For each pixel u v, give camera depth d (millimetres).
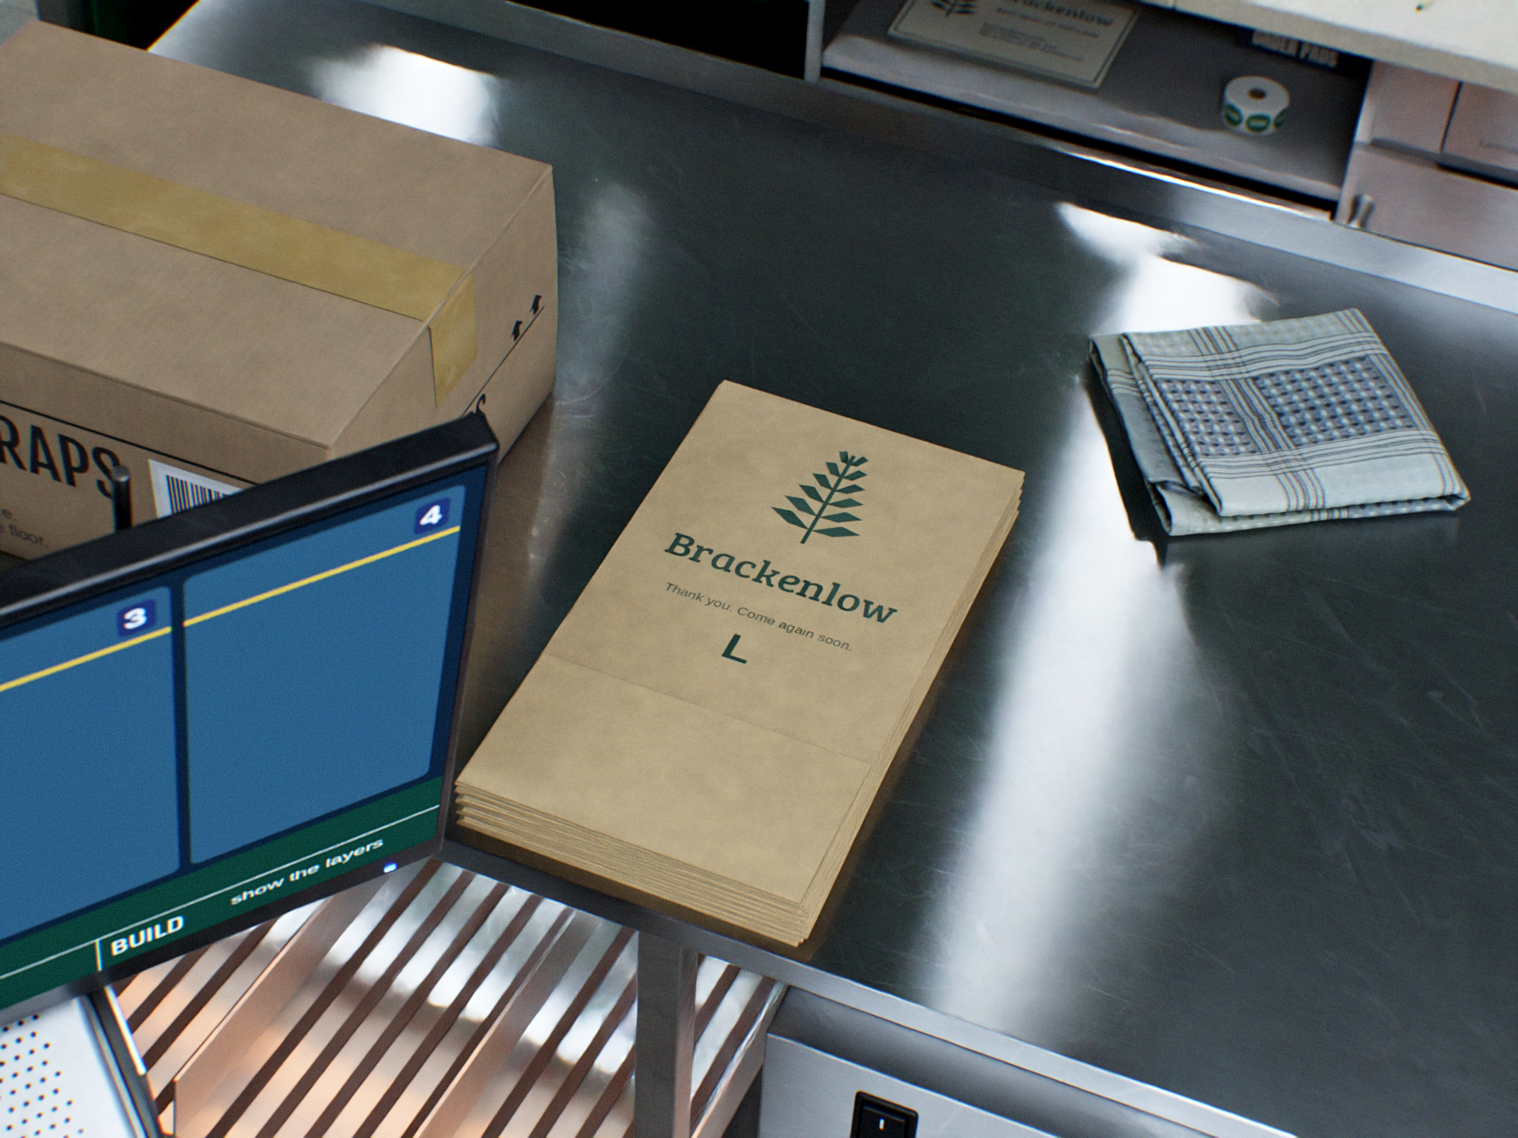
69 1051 995
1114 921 1293
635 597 1395
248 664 842
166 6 4043
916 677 1362
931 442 1542
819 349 1598
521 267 1447
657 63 1785
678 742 1321
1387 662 1430
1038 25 3464
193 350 1325
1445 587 1474
